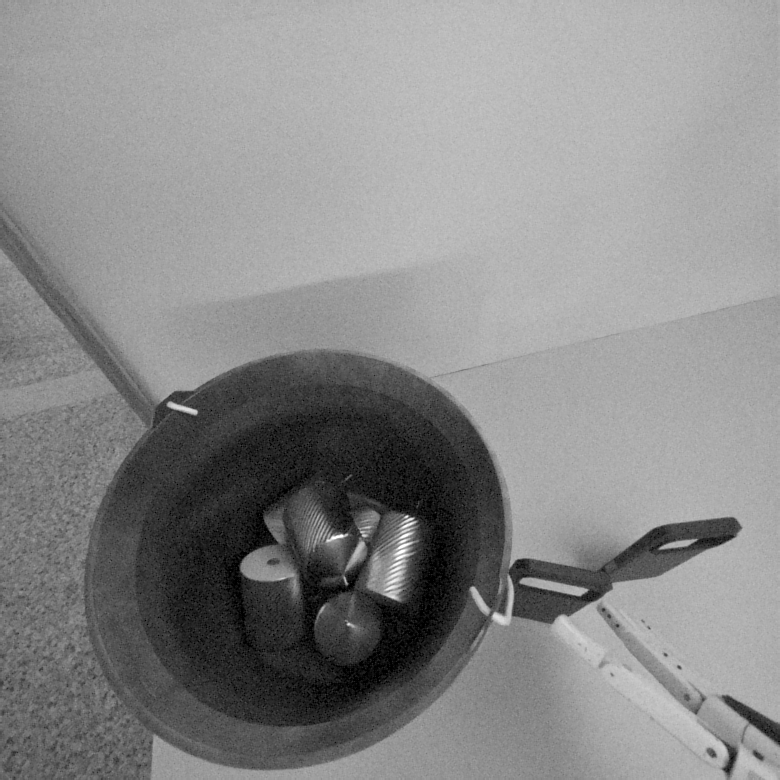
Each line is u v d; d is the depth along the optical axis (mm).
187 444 408
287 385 450
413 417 440
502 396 695
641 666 463
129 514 351
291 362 437
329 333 581
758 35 441
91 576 302
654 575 506
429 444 441
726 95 480
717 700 253
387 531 439
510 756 419
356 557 415
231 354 560
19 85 314
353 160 417
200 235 430
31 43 300
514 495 588
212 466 443
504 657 469
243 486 492
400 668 370
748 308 820
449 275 563
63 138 342
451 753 420
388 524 444
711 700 253
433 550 442
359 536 418
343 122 389
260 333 548
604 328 758
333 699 368
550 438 644
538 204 518
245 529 517
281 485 540
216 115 358
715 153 536
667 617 493
